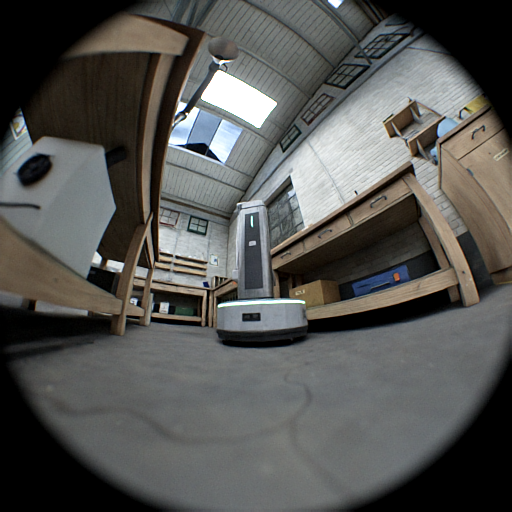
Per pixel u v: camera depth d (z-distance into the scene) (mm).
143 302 1410
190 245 4096
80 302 238
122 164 441
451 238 366
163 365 305
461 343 108
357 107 1408
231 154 3576
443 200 641
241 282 910
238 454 65
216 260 4382
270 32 1180
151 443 56
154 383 191
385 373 171
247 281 903
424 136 632
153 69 189
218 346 702
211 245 4494
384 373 172
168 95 339
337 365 291
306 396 176
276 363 391
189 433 87
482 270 341
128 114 278
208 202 4706
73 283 209
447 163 404
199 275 3851
